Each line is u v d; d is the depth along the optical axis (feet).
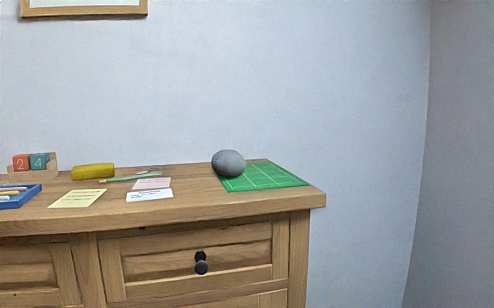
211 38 2.627
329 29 2.886
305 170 3.087
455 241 3.007
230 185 1.900
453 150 3.022
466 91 2.808
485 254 2.624
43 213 1.433
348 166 3.209
